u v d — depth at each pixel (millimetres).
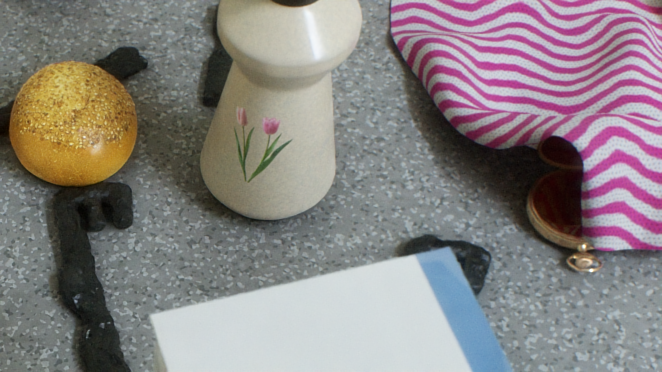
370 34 695
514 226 616
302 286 329
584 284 595
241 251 616
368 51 688
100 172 630
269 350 318
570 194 613
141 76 685
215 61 679
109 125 624
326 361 316
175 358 318
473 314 321
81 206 631
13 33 709
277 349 318
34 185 646
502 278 600
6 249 624
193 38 700
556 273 600
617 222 584
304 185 598
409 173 638
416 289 327
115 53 687
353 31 526
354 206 628
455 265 330
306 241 617
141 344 588
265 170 587
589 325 582
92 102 624
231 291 603
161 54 694
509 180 633
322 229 621
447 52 655
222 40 537
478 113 620
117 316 598
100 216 623
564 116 587
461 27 693
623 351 574
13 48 702
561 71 667
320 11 518
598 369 569
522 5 692
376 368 314
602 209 578
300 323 322
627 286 594
